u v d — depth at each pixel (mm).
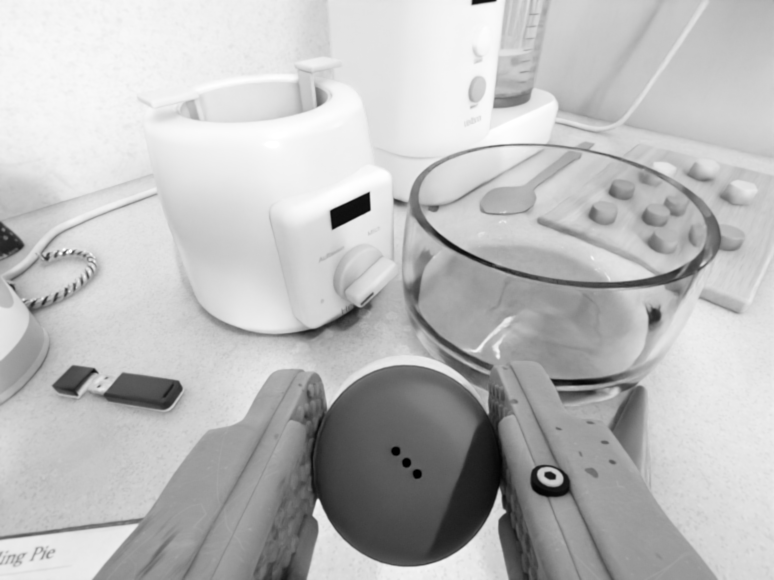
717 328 289
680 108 558
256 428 72
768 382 254
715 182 433
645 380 256
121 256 366
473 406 84
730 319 296
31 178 419
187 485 60
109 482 211
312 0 546
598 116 635
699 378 257
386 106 370
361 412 82
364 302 244
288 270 234
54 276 345
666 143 555
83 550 109
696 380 255
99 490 208
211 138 202
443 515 77
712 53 510
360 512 78
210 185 213
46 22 377
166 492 59
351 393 85
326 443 82
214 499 57
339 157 229
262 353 277
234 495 58
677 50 532
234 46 501
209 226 226
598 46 592
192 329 295
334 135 222
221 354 276
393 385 84
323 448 82
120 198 451
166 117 220
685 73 537
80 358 275
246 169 208
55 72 396
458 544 77
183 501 57
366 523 77
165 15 439
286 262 231
